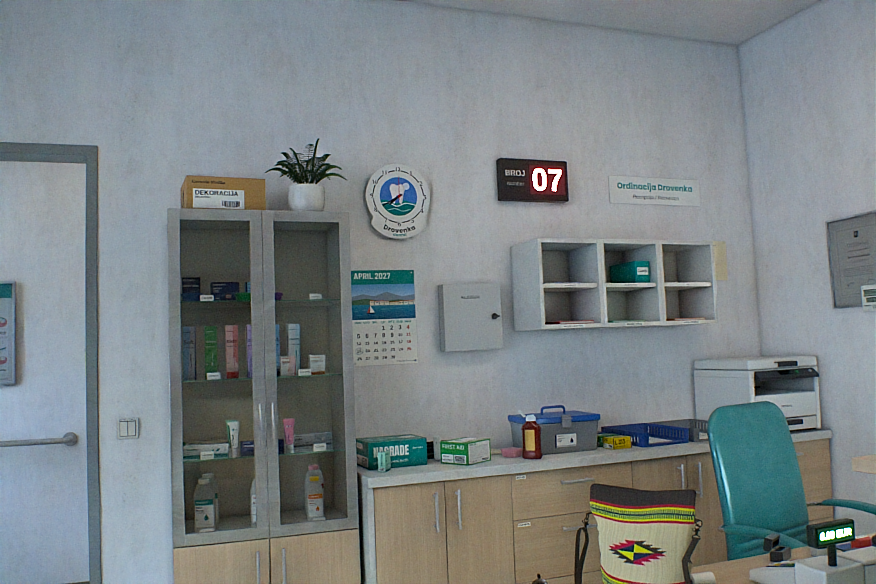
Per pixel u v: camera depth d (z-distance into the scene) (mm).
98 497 2922
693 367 3925
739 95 4191
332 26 3425
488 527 2999
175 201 3129
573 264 3666
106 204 3036
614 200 3843
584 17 3796
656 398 3832
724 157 4115
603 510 1857
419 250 3472
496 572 2994
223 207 2900
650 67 4000
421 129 3527
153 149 3116
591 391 3709
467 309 3446
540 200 3654
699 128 4074
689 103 4066
